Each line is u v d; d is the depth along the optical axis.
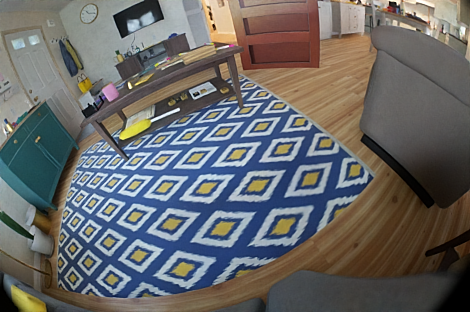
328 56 1.639
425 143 0.281
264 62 1.585
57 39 1.268
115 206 0.710
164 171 0.849
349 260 0.322
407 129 0.364
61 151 1.046
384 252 0.269
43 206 0.604
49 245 0.404
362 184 0.512
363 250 0.323
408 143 0.369
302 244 0.436
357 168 0.575
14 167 0.367
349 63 1.406
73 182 0.943
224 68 1.900
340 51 1.747
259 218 0.555
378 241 0.315
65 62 1.547
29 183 0.489
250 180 0.697
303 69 1.445
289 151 0.762
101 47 2.175
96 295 0.275
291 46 1.368
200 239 0.532
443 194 0.171
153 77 0.790
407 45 0.239
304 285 0.138
